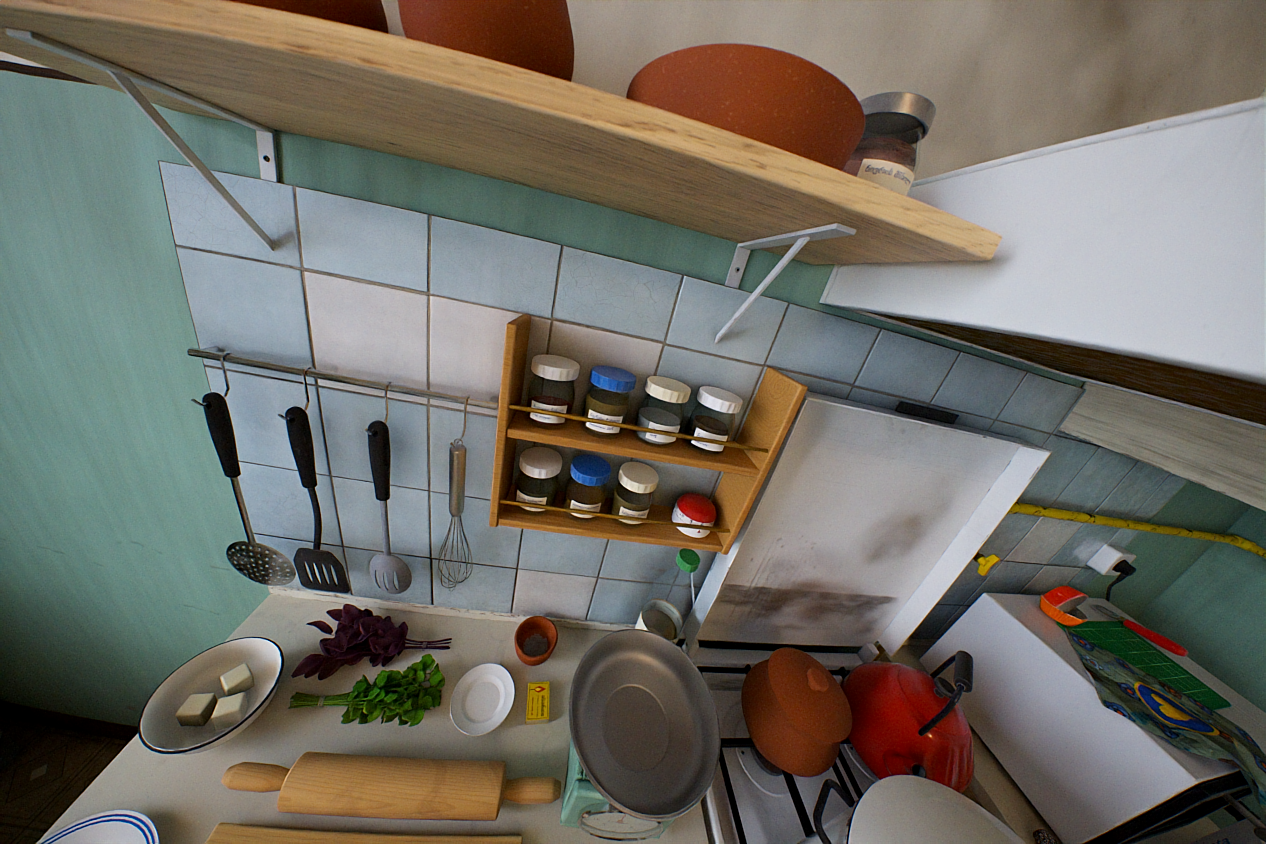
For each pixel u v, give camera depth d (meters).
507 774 0.427
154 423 0.434
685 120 0.172
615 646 0.461
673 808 0.313
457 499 0.434
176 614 0.595
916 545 0.594
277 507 0.492
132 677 0.679
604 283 0.389
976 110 0.342
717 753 0.350
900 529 0.575
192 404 0.427
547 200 0.360
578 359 0.425
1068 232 0.190
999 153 0.360
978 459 0.528
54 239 0.334
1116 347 0.164
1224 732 0.376
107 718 0.754
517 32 0.184
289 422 0.378
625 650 0.467
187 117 0.304
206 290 0.362
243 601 0.587
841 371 0.454
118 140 0.305
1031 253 0.209
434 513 0.512
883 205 0.194
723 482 0.508
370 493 0.490
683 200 0.268
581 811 0.360
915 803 0.300
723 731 0.540
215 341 0.386
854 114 0.190
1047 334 0.196
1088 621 0.586
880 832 0.277
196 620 0.604
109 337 0.384
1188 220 0.140
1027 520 0.613
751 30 0.307
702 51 0.176
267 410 0.427
